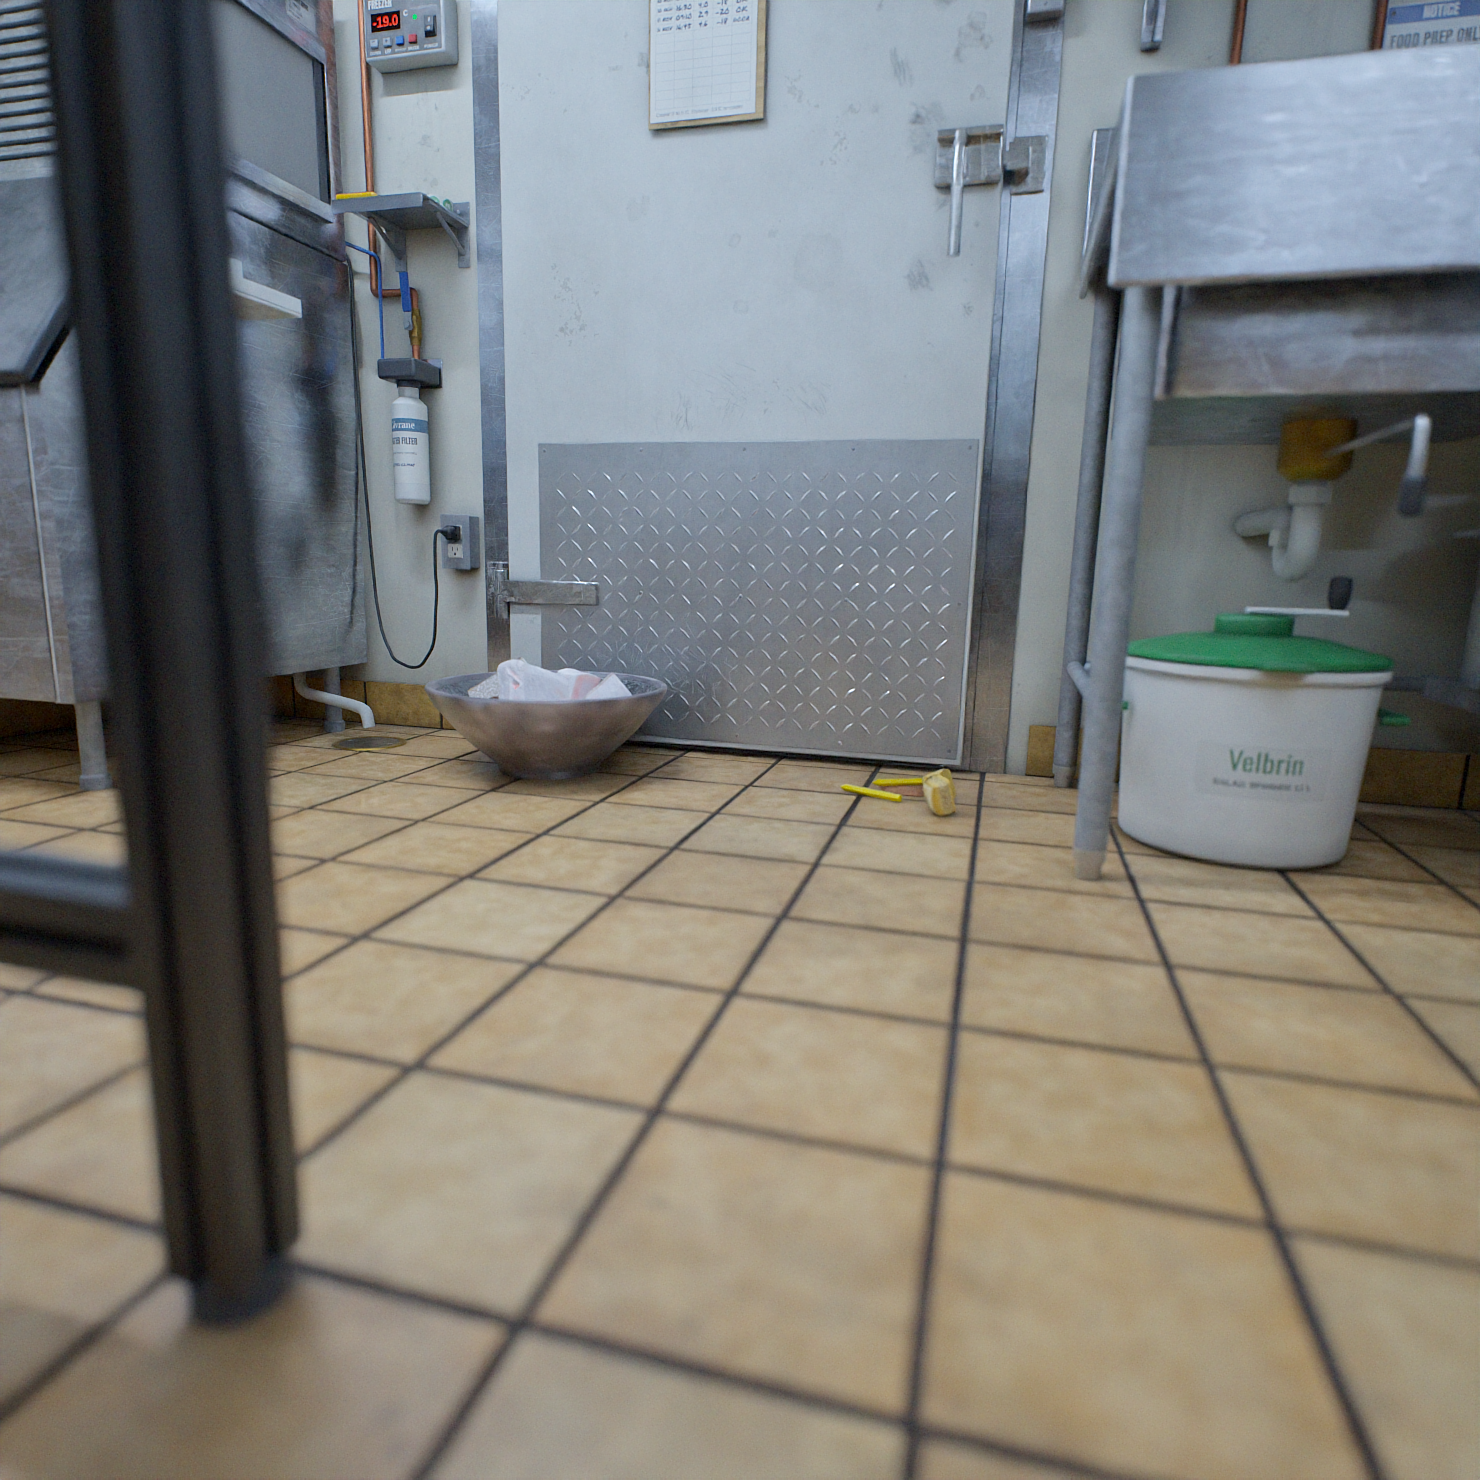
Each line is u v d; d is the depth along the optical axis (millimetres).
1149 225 1017
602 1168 608
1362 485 1578
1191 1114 686
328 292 1904
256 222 1726
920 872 1217
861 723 1831
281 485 1820
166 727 414
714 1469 408
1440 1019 845
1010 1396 448
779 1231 555
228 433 419
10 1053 729
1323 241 977
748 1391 450
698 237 1755
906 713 1804
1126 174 1014
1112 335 1563
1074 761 1702
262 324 1745
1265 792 1228
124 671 415
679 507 1854
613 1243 542
